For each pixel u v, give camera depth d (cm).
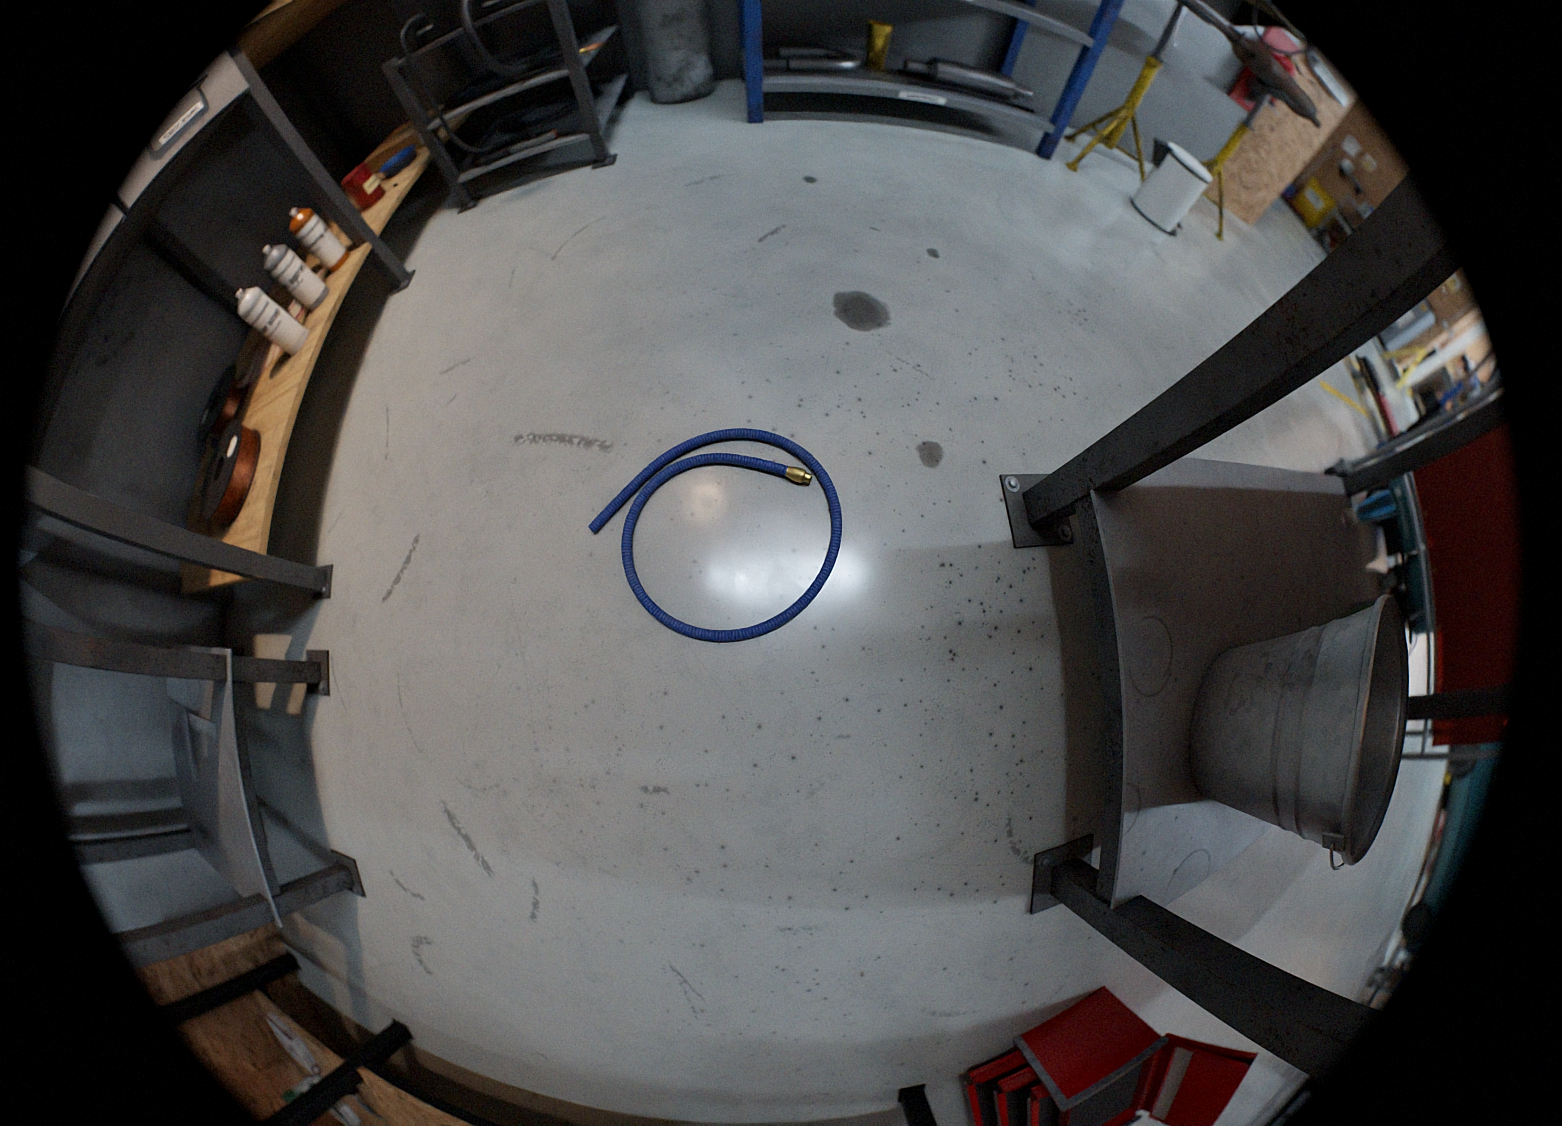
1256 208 77.3
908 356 62.4
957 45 66.8
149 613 28.7
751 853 49.3
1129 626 38.9
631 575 54.6
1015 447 59.5
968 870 48.3
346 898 44.1
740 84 85.4
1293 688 22.0
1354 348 8.9
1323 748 15.7
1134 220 75.5
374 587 55.8
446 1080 34.3
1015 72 71.7
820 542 56.8
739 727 52.5
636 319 64.0
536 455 59.5
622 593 55.6
